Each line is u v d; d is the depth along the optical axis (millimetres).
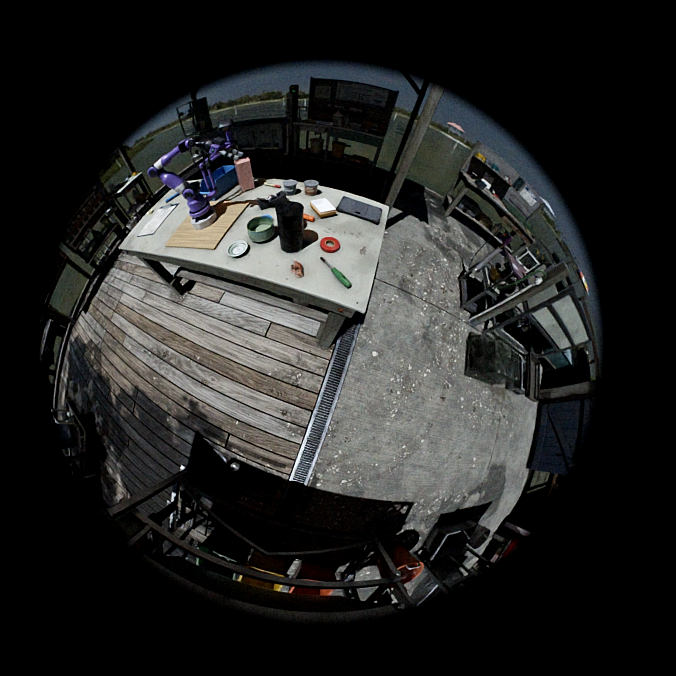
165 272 1175
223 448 1205
